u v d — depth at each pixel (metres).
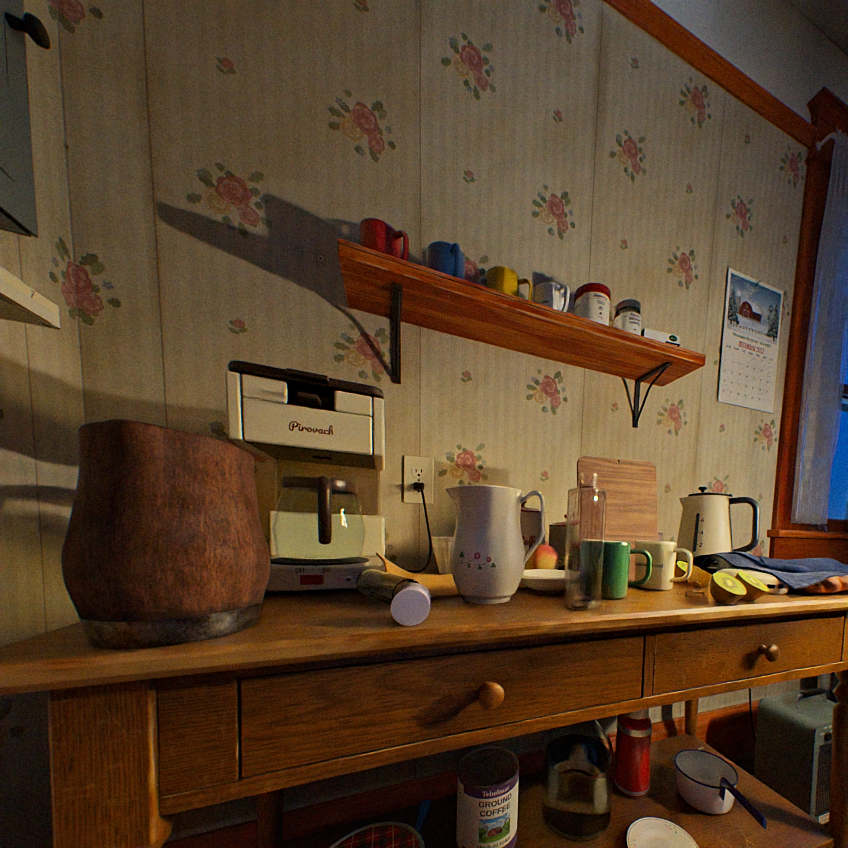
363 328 0.820
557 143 0.968
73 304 0.640
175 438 0.299
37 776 0.578
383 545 0.719
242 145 0.718
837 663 0.750
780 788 1.142
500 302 0.770
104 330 0.662
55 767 0.297
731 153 1.202
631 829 0.798
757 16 1.198
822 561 0.841
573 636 0.493
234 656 0.313
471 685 0.440
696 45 1.093
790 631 0.683
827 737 1.063
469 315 0.810
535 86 0.934
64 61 0.623
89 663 0.279
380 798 0.899
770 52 1.232
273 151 0.737
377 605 0.480
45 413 0.586
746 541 1.382
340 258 0.658
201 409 0.720
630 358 0.982
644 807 0.889
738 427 1.318
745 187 1.237
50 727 0.295
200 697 0.336
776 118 1.255
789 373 1.376
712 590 0.579
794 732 1.102
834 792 0.828
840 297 1.362
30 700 0.564
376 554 0.666
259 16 0.716
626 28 1.021
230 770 0.349
